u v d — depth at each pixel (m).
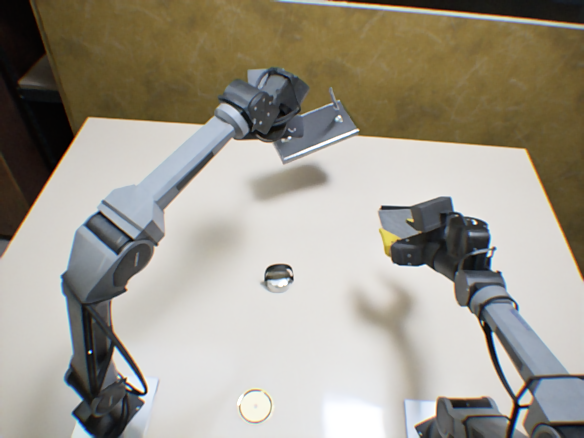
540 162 1.597
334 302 0.975
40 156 2.007
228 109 0.612
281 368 0.871
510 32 1.301
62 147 2.178
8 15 1.692
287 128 0.789
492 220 1.153
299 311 0.958
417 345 0.912
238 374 0.861
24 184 1.913
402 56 1.391
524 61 1.355
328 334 0.923
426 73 1.419
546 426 0.419
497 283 0.630
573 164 1.586
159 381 0.842
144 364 0.868
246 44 1.421
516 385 0.860
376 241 1.094
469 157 1.321
